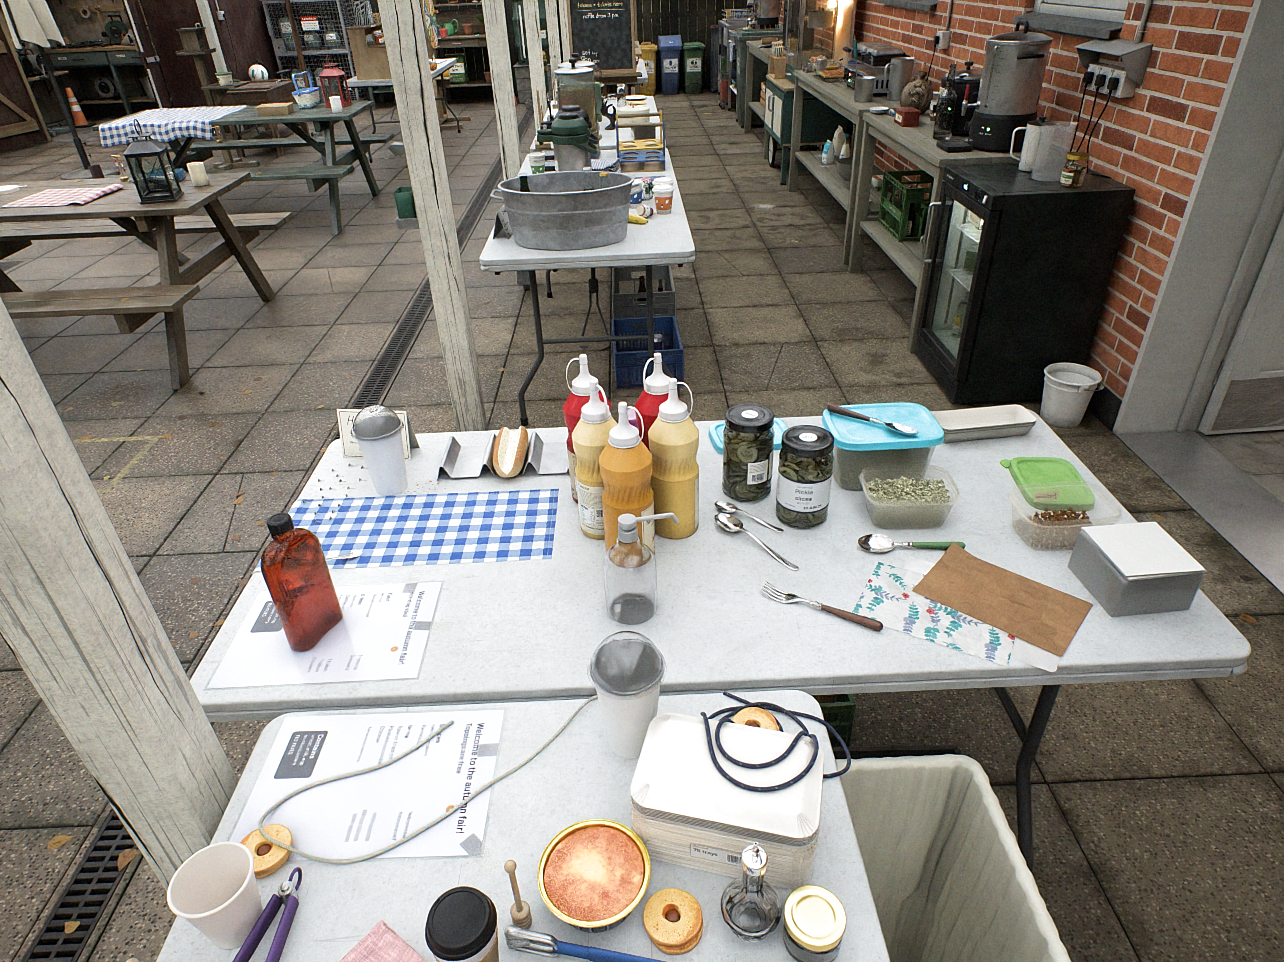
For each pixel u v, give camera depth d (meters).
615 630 1.204
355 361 3.896
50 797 1.864
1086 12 3.210
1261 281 2.709
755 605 1.239
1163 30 2.692
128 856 1.729
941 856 1.265
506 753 1.022
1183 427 3.033
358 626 1.230
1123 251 2.965
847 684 1.129
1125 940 1.513
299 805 0.969
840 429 1.470
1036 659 1.124
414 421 3.352
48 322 4.489
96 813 1.824
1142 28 2.779
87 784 1.891
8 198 3.787
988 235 2.894
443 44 10.602
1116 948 1.501
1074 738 1.901
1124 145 2.930
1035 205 2.839
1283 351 2.853
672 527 1.371
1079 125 3.216
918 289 3.589
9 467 0.712
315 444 3.218
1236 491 2.712
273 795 0.982
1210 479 2.777
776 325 4.080
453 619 1.237
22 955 1.563
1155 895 1.582
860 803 1.204
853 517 1.423
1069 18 3.290
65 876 1.698
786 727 1.042
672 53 10.842
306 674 1.149
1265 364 2.877
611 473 1.227
